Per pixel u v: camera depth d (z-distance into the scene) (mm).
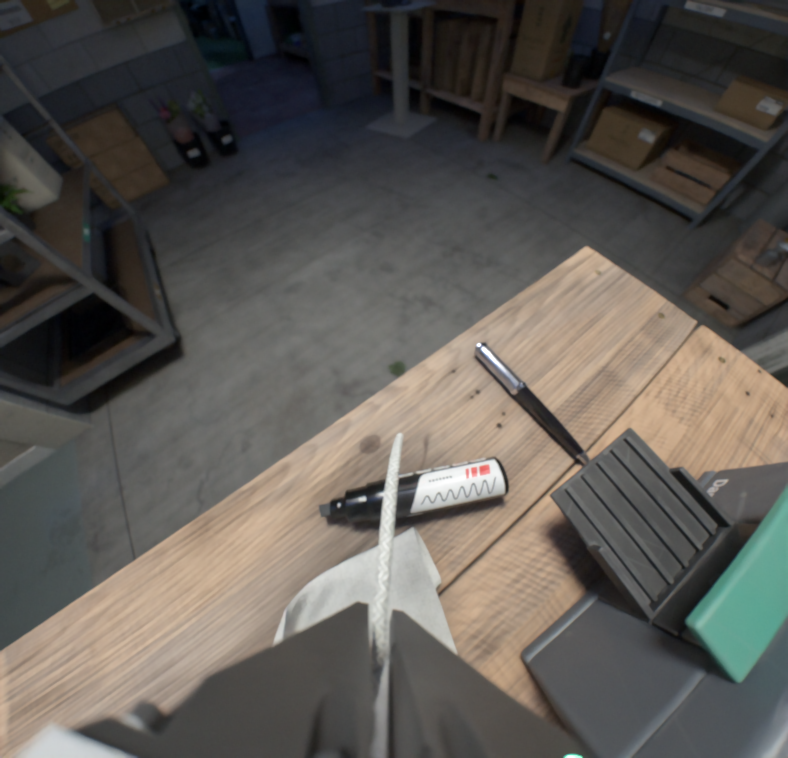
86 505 1013
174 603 160
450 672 56
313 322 1389
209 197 2072
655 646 93
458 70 2106
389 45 2677
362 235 1698
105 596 162
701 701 67
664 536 122
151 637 151
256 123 2774
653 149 1606
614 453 143
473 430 203
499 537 175
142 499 1018
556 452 191
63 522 983
